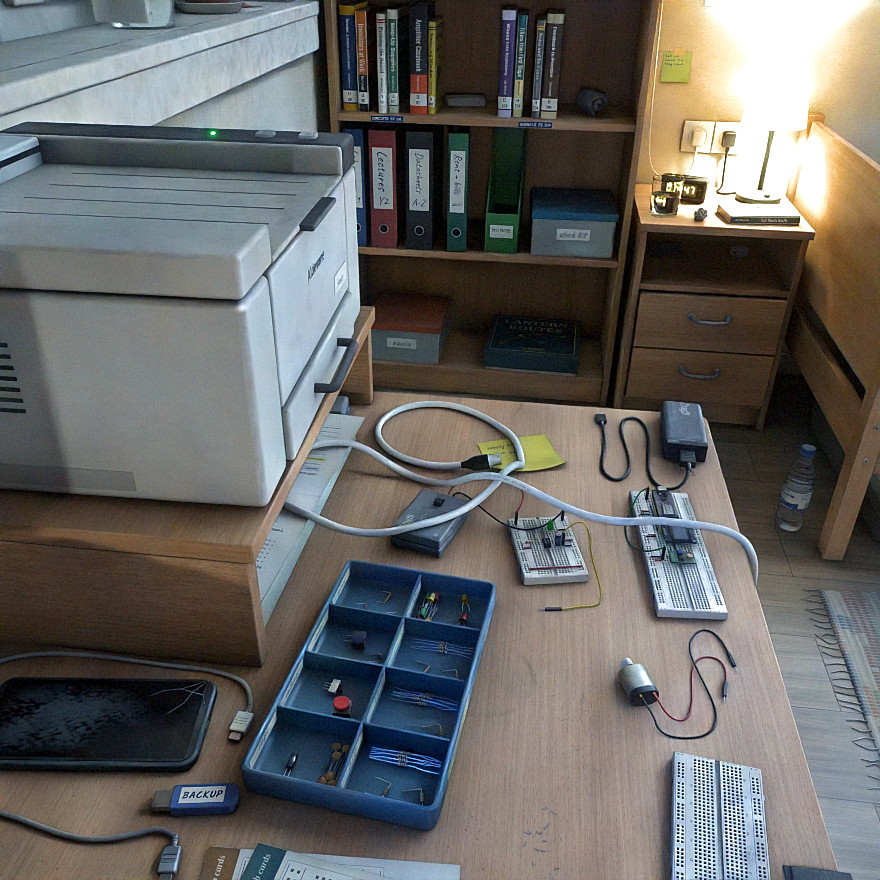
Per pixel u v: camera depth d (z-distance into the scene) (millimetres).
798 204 2320
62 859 484
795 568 1870
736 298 2186
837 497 1835
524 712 581
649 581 697
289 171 745
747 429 2397
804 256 2122
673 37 2256
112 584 584
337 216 738
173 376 529
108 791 522
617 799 523
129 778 530
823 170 2133
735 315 2206
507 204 2492
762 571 1859
